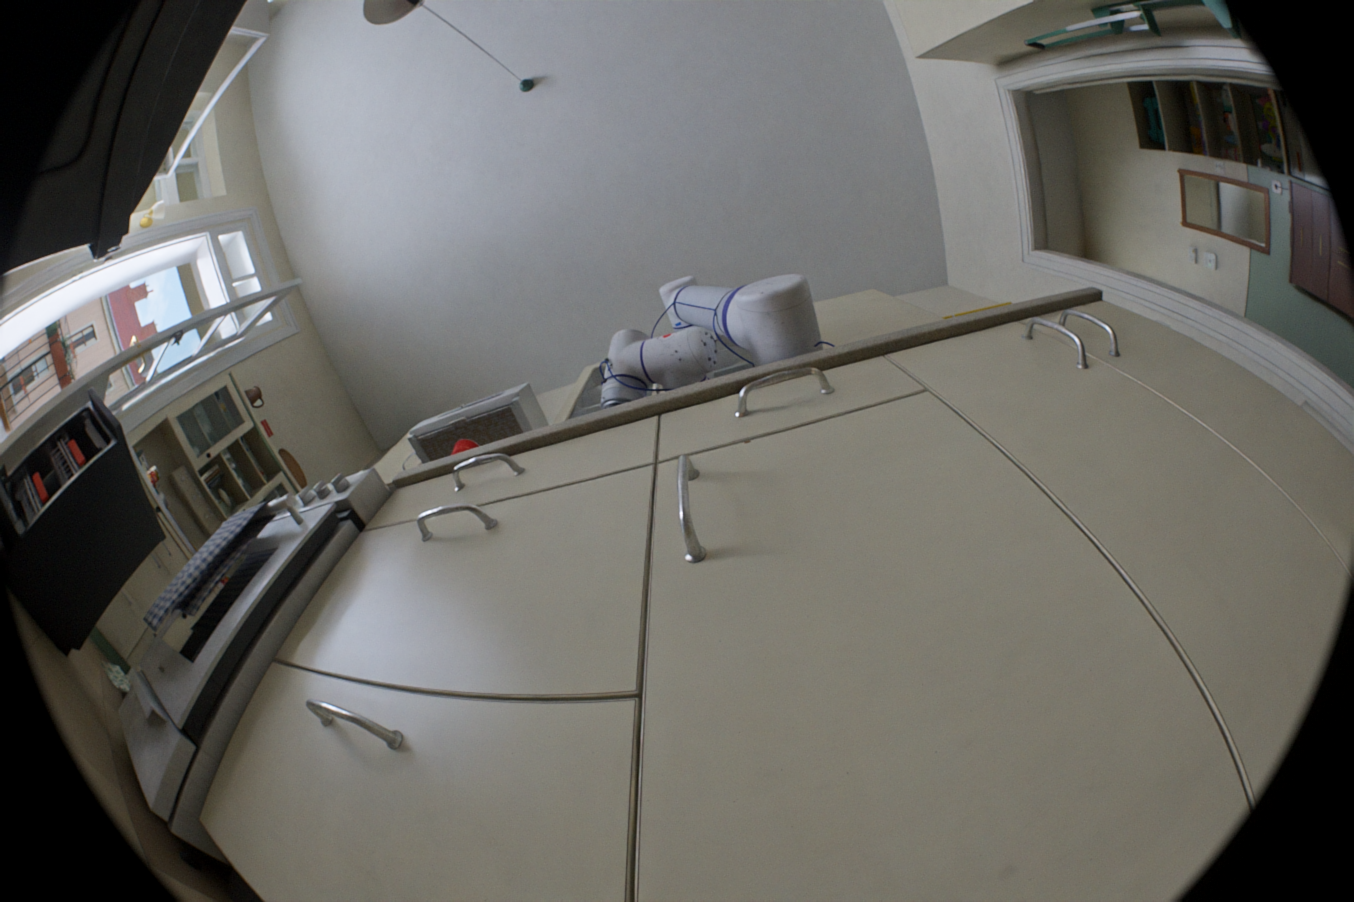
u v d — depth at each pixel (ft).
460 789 0.617
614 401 2.693
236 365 5.836
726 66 6.230
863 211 7.706
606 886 0.409
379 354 9.153
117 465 1.005
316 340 8.634
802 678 0.736
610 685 0.846
